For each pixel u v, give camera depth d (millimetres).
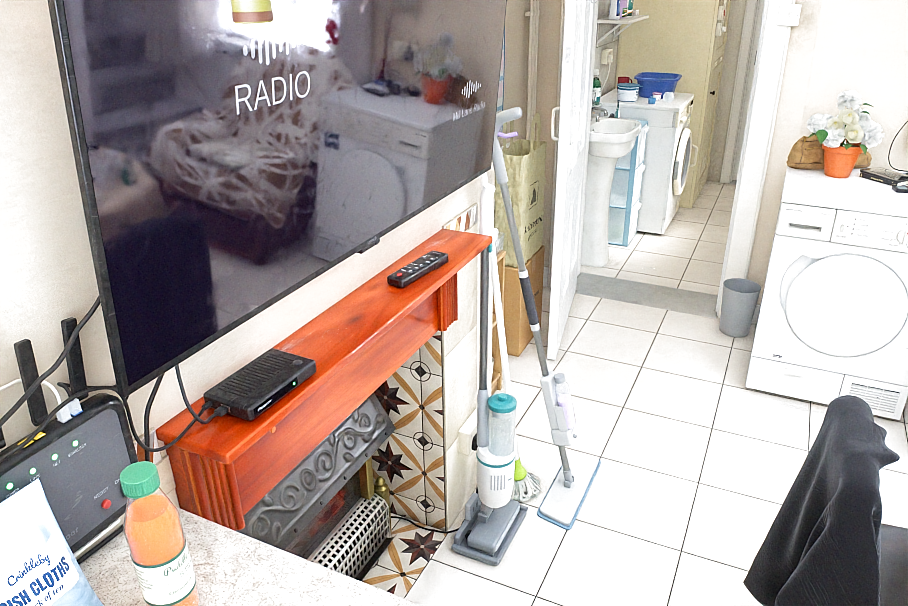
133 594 894
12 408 769
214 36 862
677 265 4240
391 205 1401
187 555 839
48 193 823
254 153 988
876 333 2644
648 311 3685
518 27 3243
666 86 4560
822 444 1526
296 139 1067
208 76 871
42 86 792
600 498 2400
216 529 1000
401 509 2317
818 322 2723
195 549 965
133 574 924
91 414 877
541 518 2317
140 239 840
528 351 3319
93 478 899
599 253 4203
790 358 2849
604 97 4669
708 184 5786
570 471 2408
